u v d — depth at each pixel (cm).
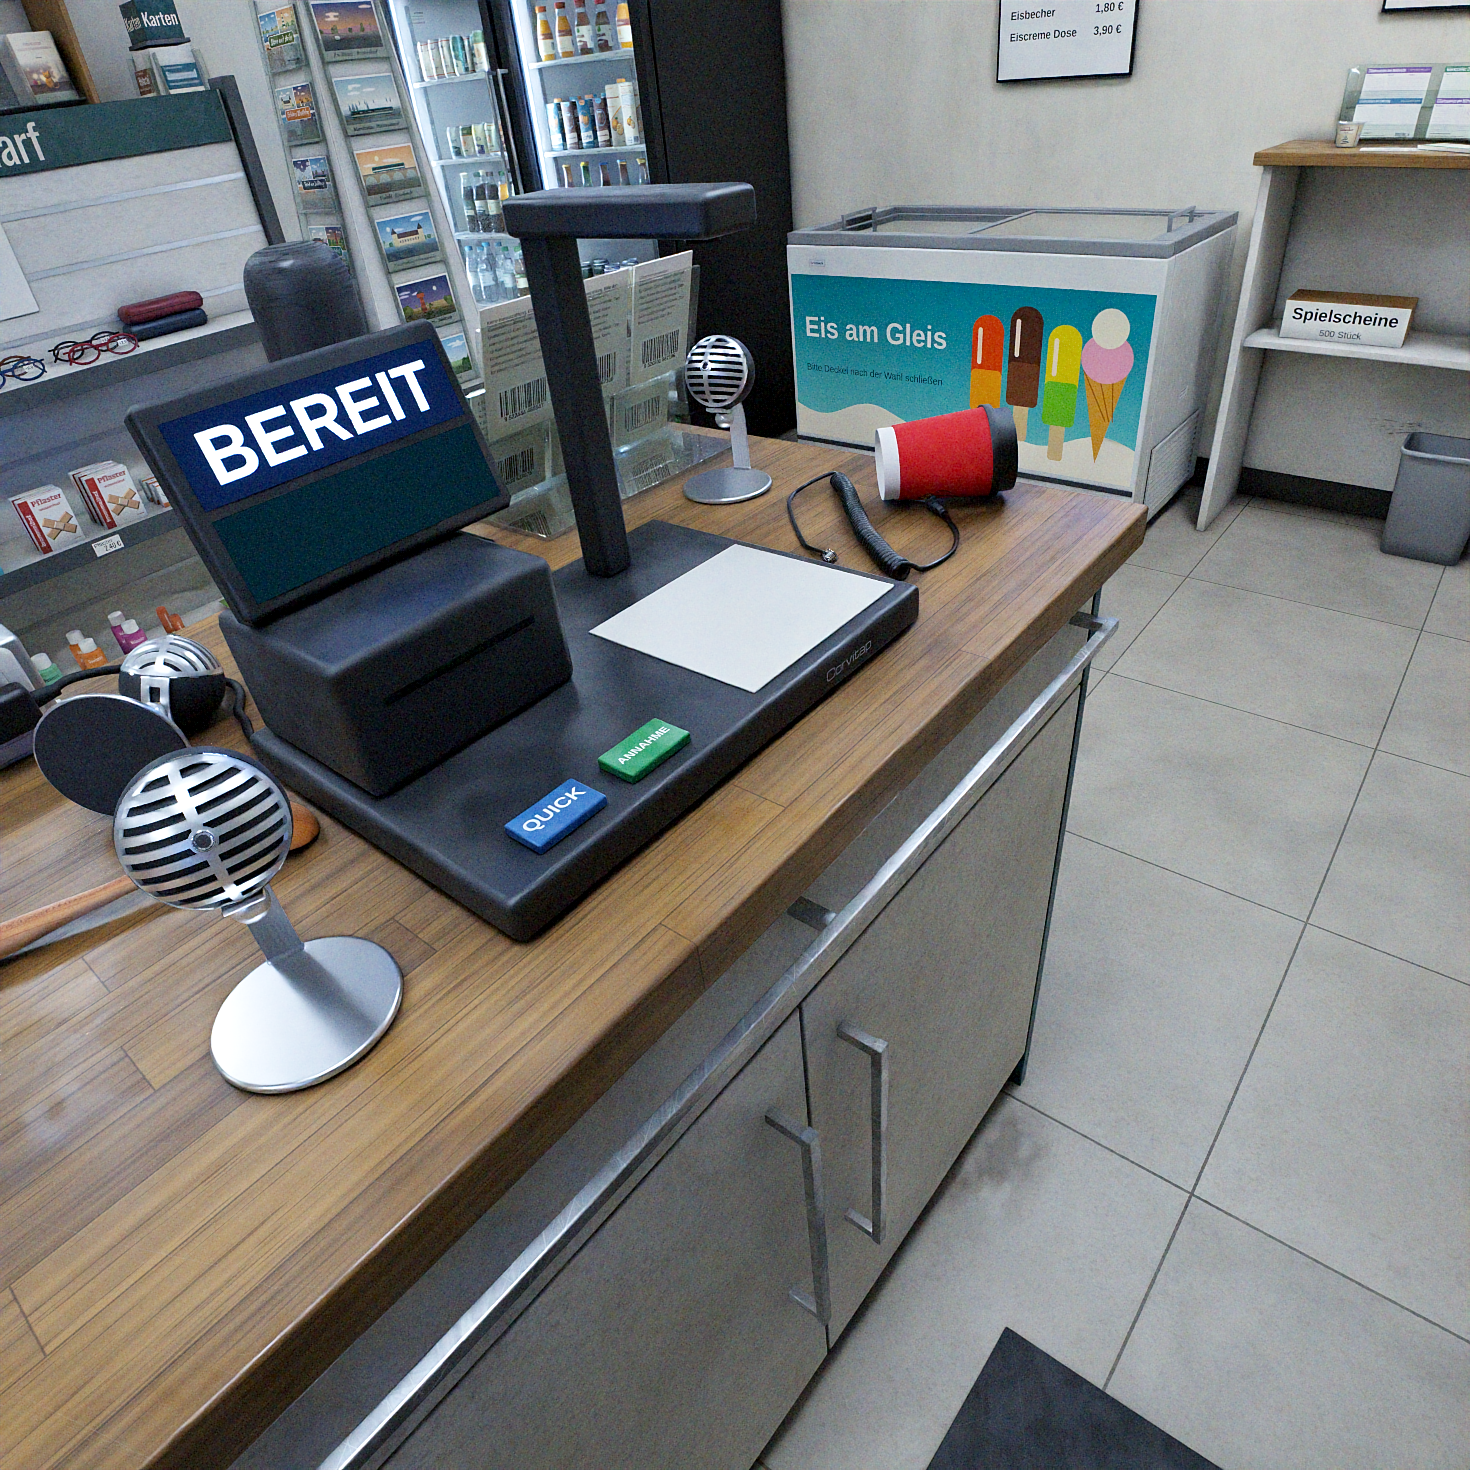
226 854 37.1
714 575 73.2
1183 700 216.0
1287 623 239.3
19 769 66.1
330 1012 44.7
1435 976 148.1
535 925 47.7
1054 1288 116.3
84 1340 33.5
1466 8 211.5
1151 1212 122.8
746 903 49.9
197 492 49.9
